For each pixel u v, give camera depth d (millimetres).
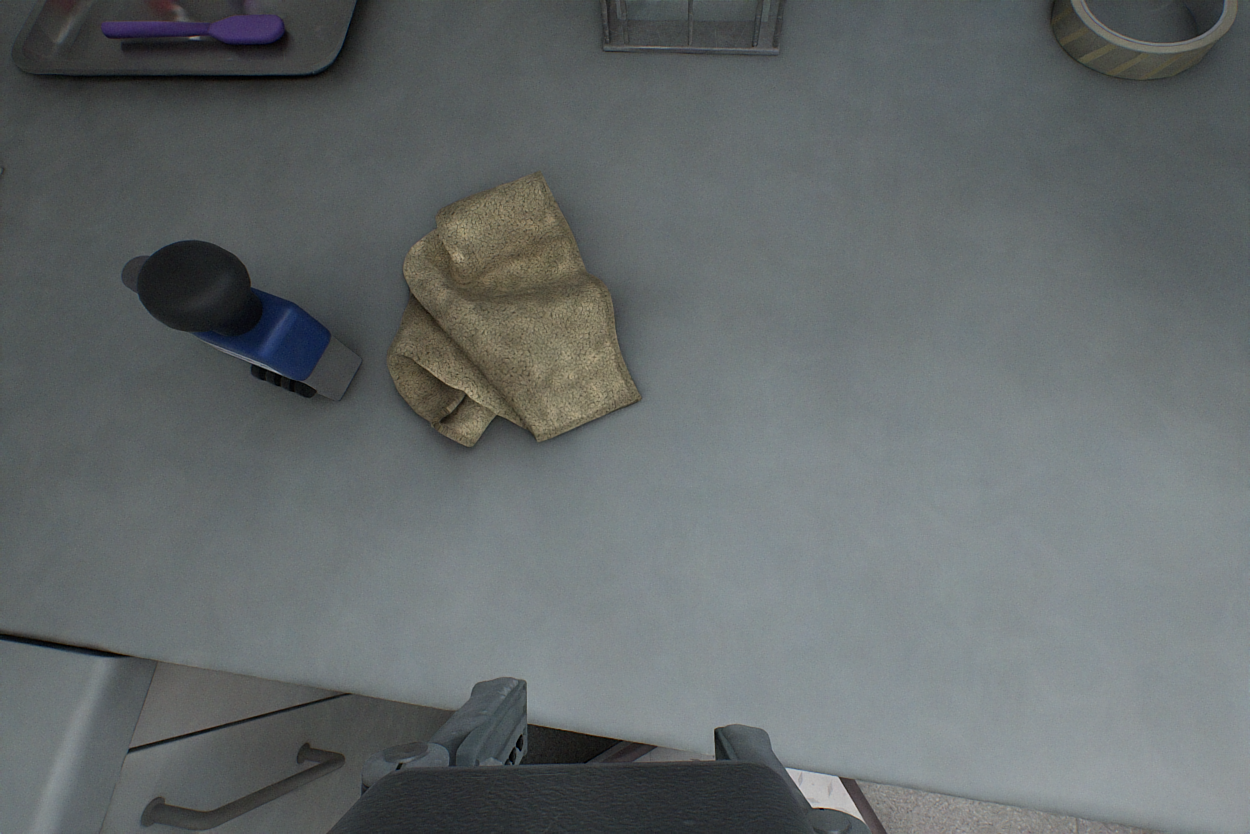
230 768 440
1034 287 327
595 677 285
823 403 317
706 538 300
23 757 297
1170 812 249
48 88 445
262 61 406
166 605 314
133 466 341
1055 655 270
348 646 299
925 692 270
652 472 313
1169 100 356
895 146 363
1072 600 277
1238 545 278
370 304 361
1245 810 247
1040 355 314
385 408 339
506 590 301
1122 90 361
